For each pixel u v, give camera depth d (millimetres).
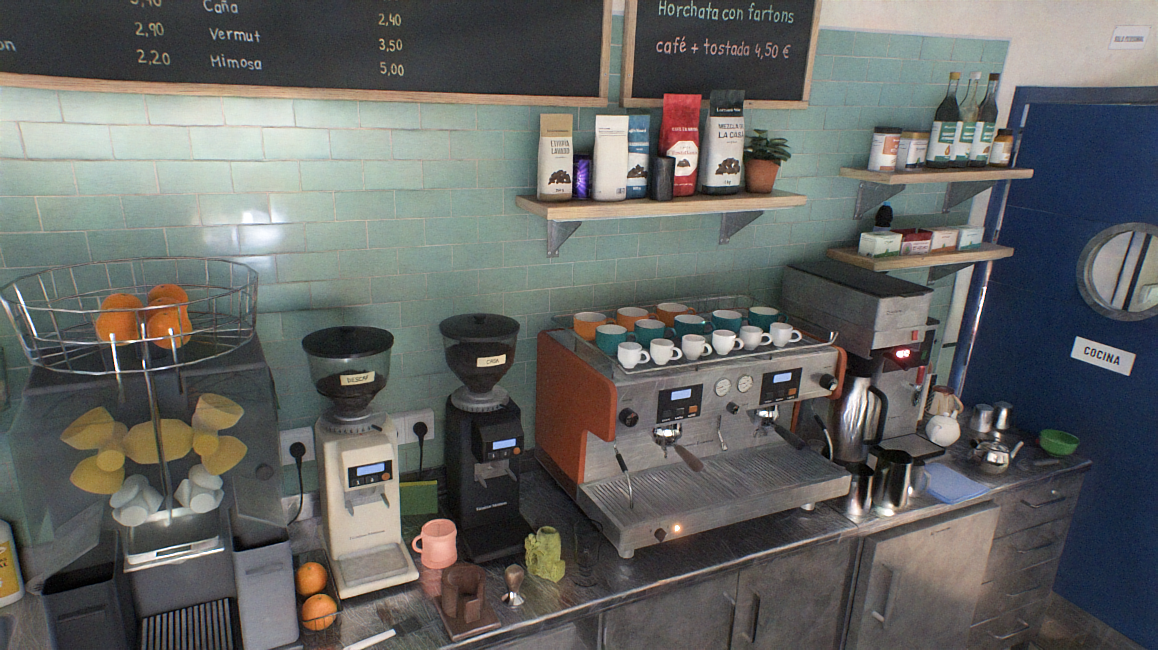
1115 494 2770
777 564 2139
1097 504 2830
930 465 2576
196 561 1704
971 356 3227
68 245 1710
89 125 1658
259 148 1813
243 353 1672
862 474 2332
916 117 2706
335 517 1879
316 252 1945
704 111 2317
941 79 2700
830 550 2224
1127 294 3614
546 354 2170
